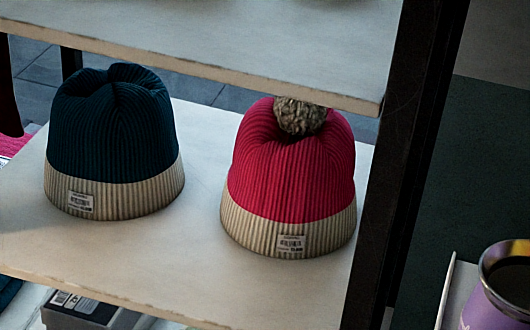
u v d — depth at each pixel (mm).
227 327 987
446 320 718
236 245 1098
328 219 1067
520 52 1449
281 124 1040
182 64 790
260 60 797
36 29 812
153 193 1115
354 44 840
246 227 1080
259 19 862
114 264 1049
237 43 819
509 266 651
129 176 1086
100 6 851
